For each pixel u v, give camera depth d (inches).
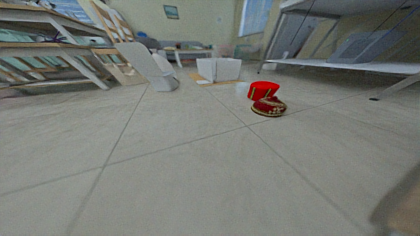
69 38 33.66
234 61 38.10
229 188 9.76
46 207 8.74
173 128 17.61
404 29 45.13
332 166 11.46
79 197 9.32
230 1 117.76
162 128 17.66
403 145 13.82
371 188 9.59
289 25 89.31
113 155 13.11
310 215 8.08
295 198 9.03
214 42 146.60
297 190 9.54
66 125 18.80
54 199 9.21
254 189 9.66
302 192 9.40
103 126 18.38
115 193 9.54
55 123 19.40
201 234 7.32
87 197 9.34
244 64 103.57
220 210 8.41
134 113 22.21
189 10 112.17
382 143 14.16
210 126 17.94
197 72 66.37
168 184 10.13
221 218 8.01
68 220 8.03
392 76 48.79
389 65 30.77
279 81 43.78
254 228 7.53
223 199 9.04
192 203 8.83
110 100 28.58
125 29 94.88
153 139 15.44
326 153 12.92
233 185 9.97
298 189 9.61
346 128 16.97
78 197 9.32
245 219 7.94
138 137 15.85
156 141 15.08
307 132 16.28
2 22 36.74
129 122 19.34
